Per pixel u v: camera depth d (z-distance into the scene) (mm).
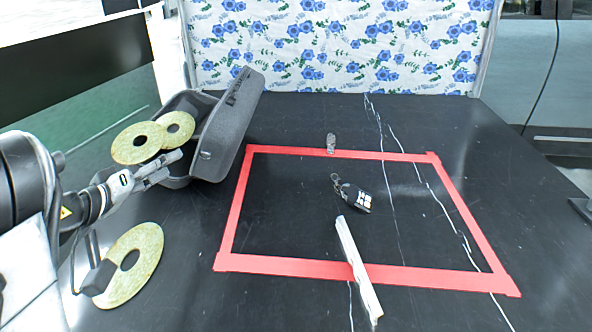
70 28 826
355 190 580
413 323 388
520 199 568
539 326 382
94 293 257
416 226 519
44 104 780
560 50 973
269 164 673
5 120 708
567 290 421
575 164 1329
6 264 108
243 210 558
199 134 697
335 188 591
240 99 597
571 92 1024
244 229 521
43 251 118
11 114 717
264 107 907
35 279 111
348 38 911
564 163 1337
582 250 474
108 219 546
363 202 556
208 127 510
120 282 439
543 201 563
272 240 500
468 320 390
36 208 125
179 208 565
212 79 1008
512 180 613
